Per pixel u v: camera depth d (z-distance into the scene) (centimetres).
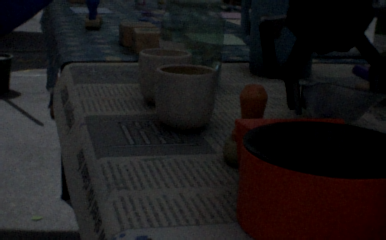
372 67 59.3
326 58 108.3
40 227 197.7
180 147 55.4
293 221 35.8
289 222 35.9
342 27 57.0
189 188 46.0
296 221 35.7
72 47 106.8
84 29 130.7
